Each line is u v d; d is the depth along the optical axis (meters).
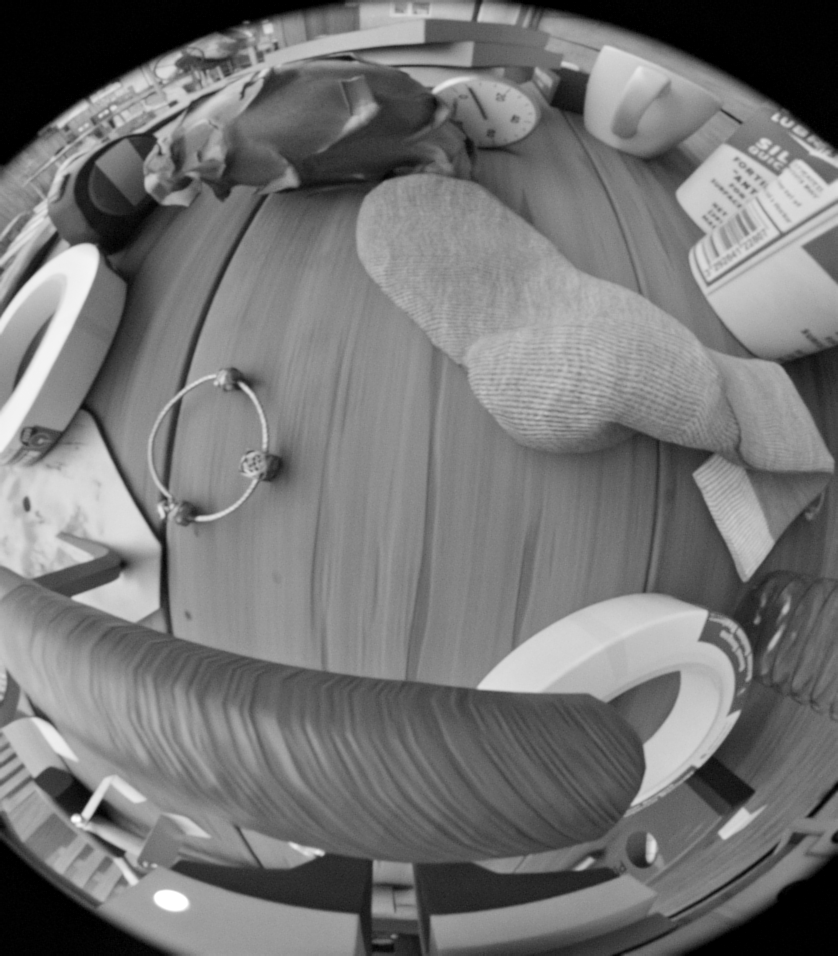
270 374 0.092
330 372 0.093
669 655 0.075
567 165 0.096
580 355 0.061
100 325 0.075
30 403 0.060
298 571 0.093
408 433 0.094
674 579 0.101
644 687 0.101
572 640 0.083
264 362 0.091
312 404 0.093
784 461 0.079
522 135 0.078
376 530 0.094
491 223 0.084
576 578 0.098
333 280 0.092
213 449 0.091
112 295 0.076
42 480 0.084
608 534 0.098
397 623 0.095
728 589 0.103
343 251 0.092
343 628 0.094
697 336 0.101
